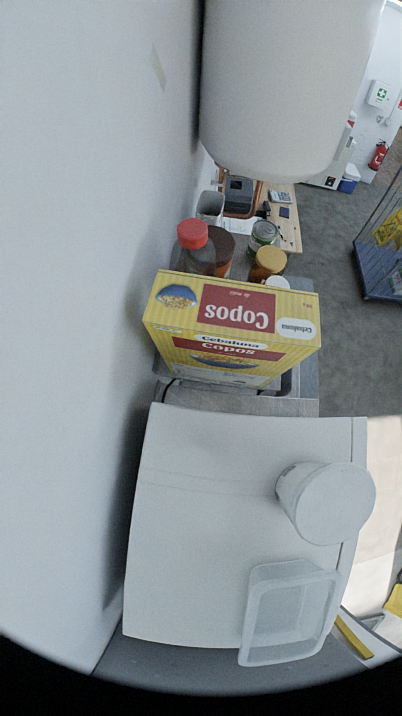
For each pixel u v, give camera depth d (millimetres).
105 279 225
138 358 363
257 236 587
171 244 500
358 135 2935
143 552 177
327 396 1761
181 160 456
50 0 53
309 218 2886
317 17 207
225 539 200
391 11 1294
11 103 72
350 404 1721
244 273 643
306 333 256
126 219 253
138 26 148
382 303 2285
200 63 418
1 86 61
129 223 264
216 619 109
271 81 313
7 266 99
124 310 286
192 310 262
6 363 99
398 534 983
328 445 276
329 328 2099
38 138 100
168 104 301
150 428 279
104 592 135
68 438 159
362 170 3407
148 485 236
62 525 118
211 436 281
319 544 131
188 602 130
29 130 91
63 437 152
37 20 56
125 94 179
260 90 331
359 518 143
